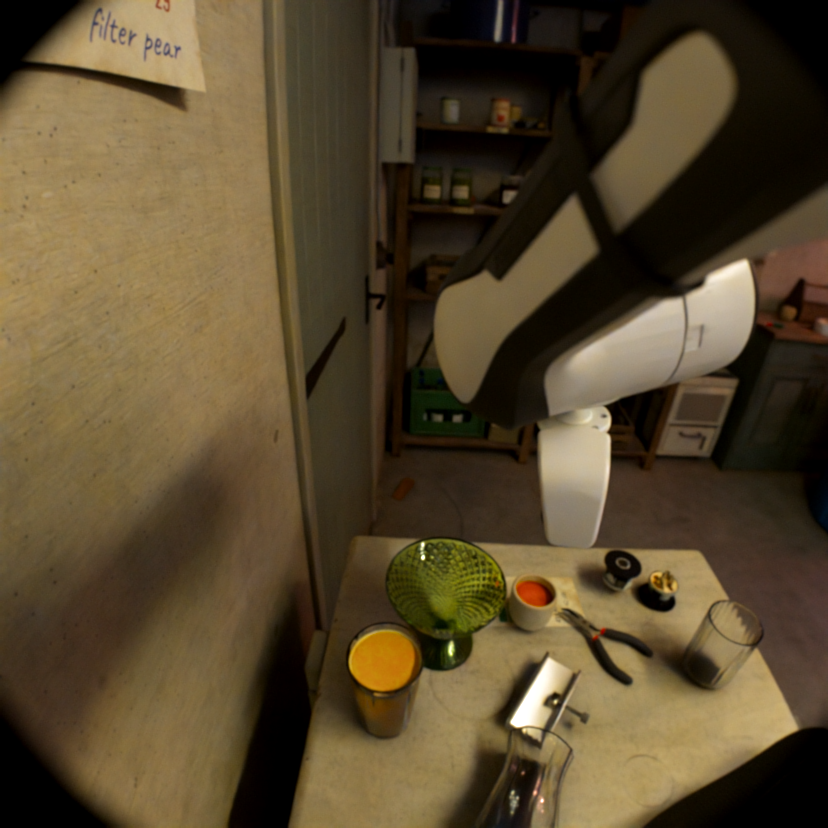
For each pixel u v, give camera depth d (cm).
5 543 20.2
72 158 23.0
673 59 8.9
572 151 11.9
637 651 56.4
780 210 8.7
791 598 165.1
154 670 34.2
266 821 61.3
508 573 67.8
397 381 222.4
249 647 56.5
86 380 26.2
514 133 170.9
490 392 21.8
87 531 26.7
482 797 41.3
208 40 35.8
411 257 238.4
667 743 45.7
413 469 234.5
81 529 26.1
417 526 198.0
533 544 191.4
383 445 235.4
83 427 26.1
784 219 9.0
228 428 48.0
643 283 11.6
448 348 23.4
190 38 30.4
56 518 24.0
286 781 72.9
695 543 193.6
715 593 64.6
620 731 47.2
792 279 233.8
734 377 226.5
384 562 68.7
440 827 38.8
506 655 55.9
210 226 40.8
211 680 45.0
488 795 41.5
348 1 86.6
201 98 36.3
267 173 53.5
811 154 7.2
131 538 31.4
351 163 106.0
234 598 51.4
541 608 55.6
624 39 10.2
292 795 76.7
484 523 201.5
